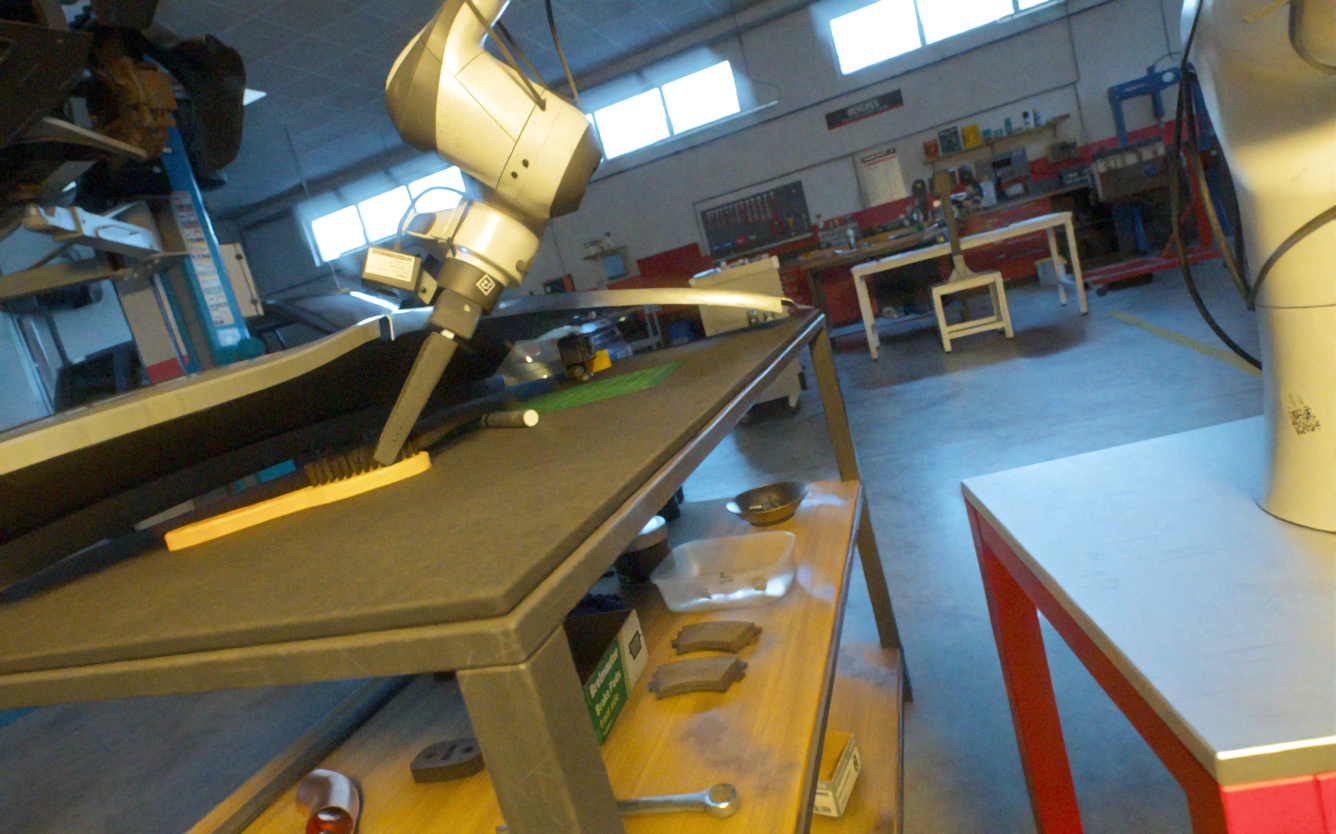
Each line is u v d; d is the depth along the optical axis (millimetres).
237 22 5939
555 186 610
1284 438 474
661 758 698
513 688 291
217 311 3602
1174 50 7562
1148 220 7952
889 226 8450
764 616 927
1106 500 580
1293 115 452
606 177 9676
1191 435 665
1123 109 7806
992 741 1266
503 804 306
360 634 318
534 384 1420
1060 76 7918
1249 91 465
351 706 995
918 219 5038
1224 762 308
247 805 791
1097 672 443
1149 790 1080
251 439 859
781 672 789
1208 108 494
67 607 491
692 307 9756
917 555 2068
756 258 4319
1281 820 309
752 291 4312
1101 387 3232
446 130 584
